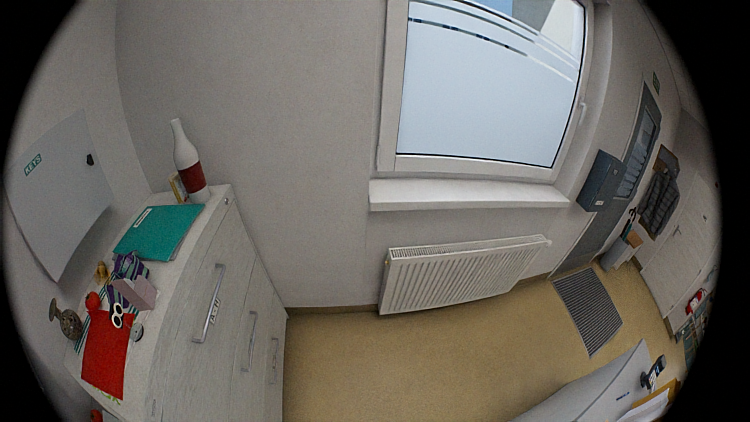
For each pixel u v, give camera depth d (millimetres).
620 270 1518
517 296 1477
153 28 275
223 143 611
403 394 998
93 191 303
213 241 559
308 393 986
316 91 554
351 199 820
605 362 787
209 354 433
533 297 1451
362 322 1368
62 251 174
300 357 1157
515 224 1019
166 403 211
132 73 345
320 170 728
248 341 697
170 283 367
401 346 1238
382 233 952
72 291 211
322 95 564
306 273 1091
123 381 164
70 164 194
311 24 420
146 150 549
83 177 255
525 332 1224
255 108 558
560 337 1123
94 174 301
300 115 596
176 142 461
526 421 582
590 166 788
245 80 496
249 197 762
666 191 647
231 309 618
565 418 335
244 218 823
